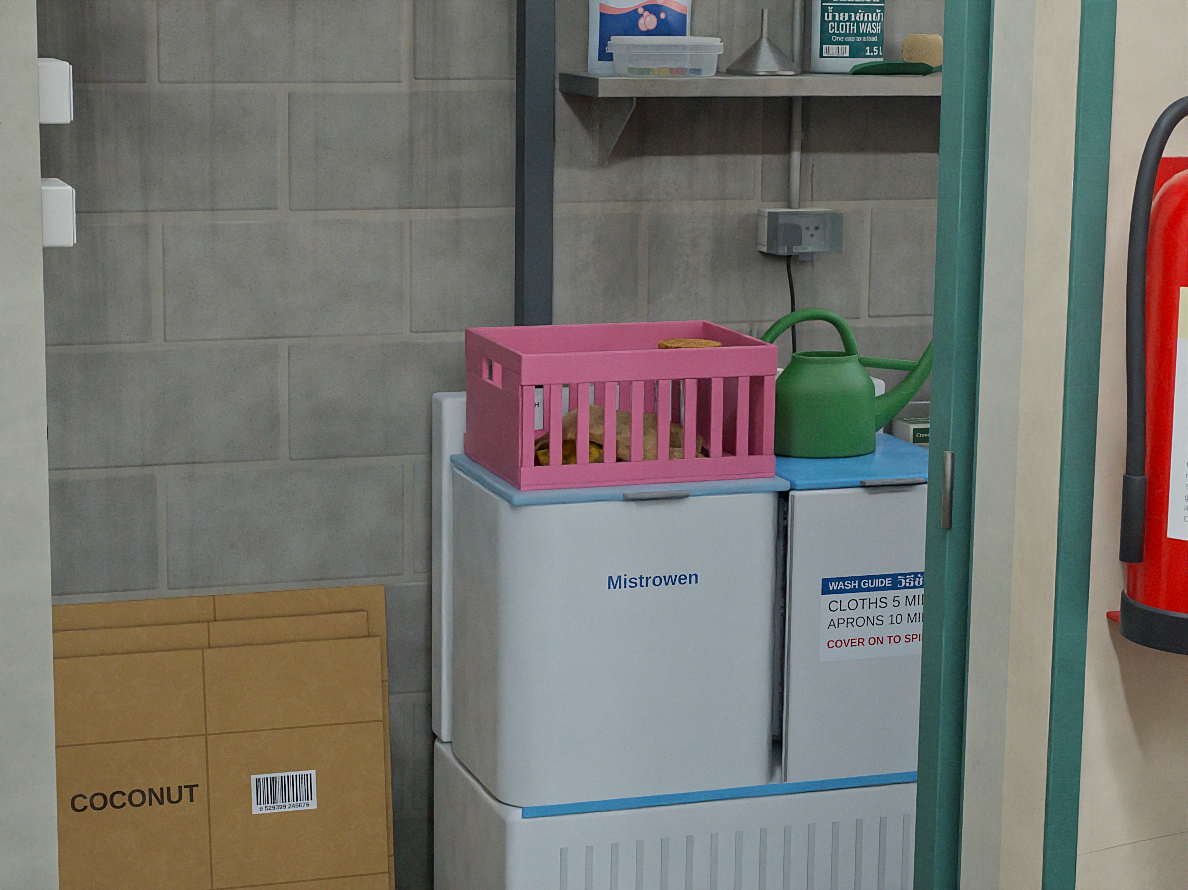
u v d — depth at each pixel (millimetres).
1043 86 2198
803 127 4393
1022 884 2300
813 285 4449
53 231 3011
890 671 4047
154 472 4145
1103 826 2278
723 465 3935
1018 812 2301
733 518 3917
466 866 4123
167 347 4117
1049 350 2209
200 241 4104
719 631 3942
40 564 3053
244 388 4167
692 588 3916
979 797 2372
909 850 4113
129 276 4078
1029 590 2263
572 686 3882
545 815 3903
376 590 4287
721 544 3918
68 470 4101
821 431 4112
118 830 4154
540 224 4213
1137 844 2293
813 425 4111
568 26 4233
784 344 4451
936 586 2428
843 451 4125
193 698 4183
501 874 3937
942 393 2398
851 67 4293
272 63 4091
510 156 4240
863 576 4002
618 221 4318
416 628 4330
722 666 3954
